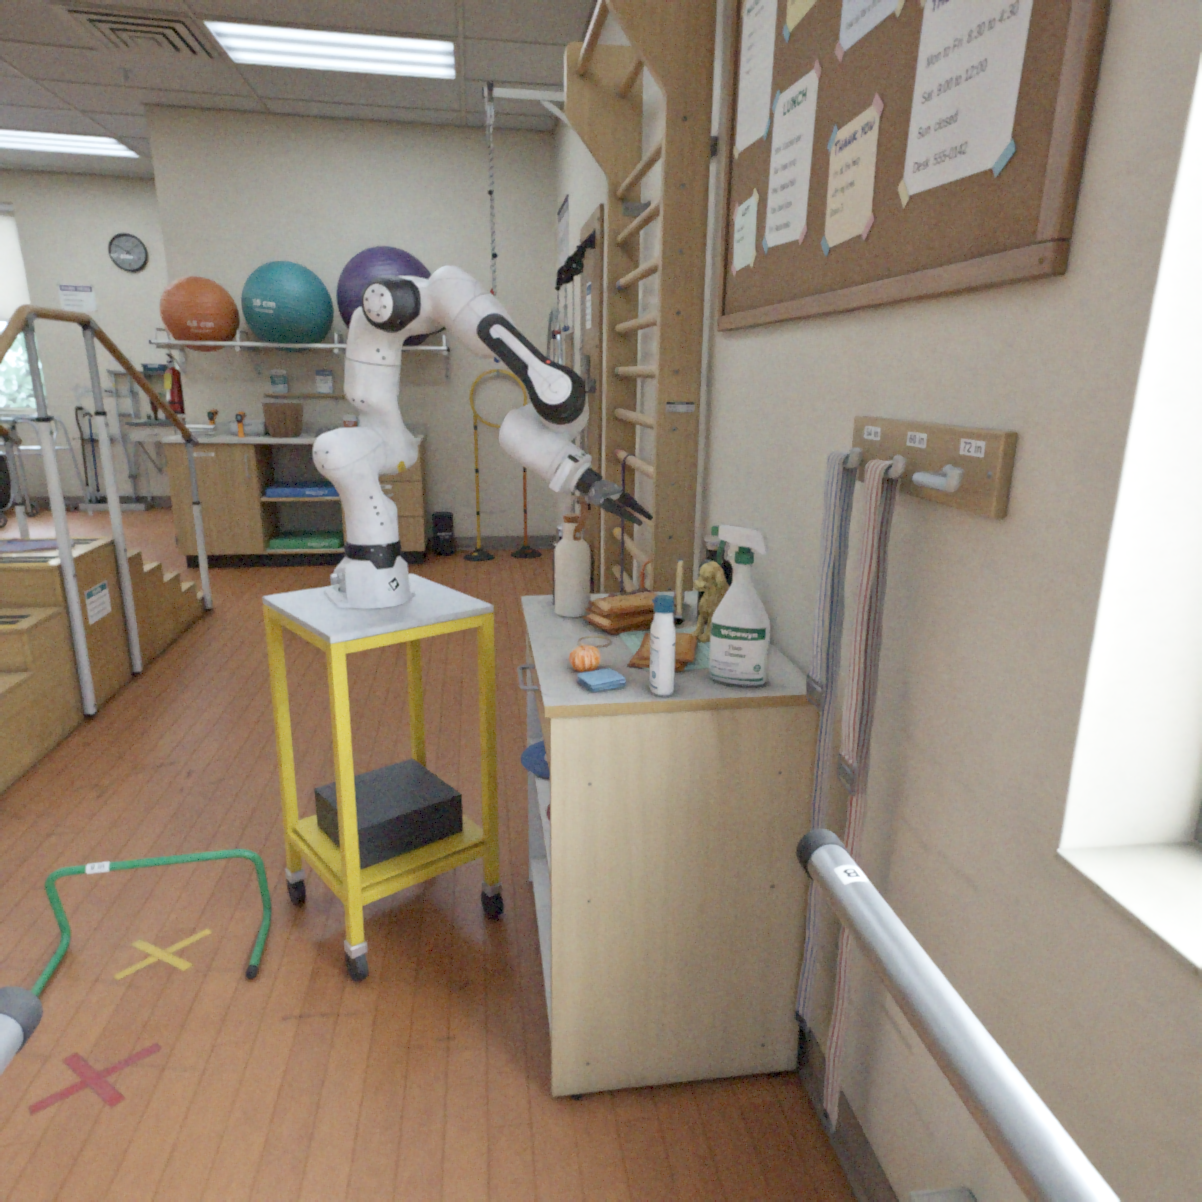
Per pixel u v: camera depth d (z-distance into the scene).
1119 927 0.831
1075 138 0.841
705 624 1.830
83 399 7.885
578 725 1.398
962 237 1.036
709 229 2.146
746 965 1.569
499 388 6.154
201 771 2.853
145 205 7.568
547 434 1.593
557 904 1.478
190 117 5.465
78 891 2.208
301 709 3.373
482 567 5.845
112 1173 1.453
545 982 1.761
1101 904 0.853
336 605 1.875
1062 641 0.893
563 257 5.426
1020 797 0.970
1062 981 0.915
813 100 1.464
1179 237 0.757
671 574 2.295
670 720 1.420
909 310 1.183
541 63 4.537
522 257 5.954
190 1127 1.535
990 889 1.034
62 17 4.123
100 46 4.454
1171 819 0.920
